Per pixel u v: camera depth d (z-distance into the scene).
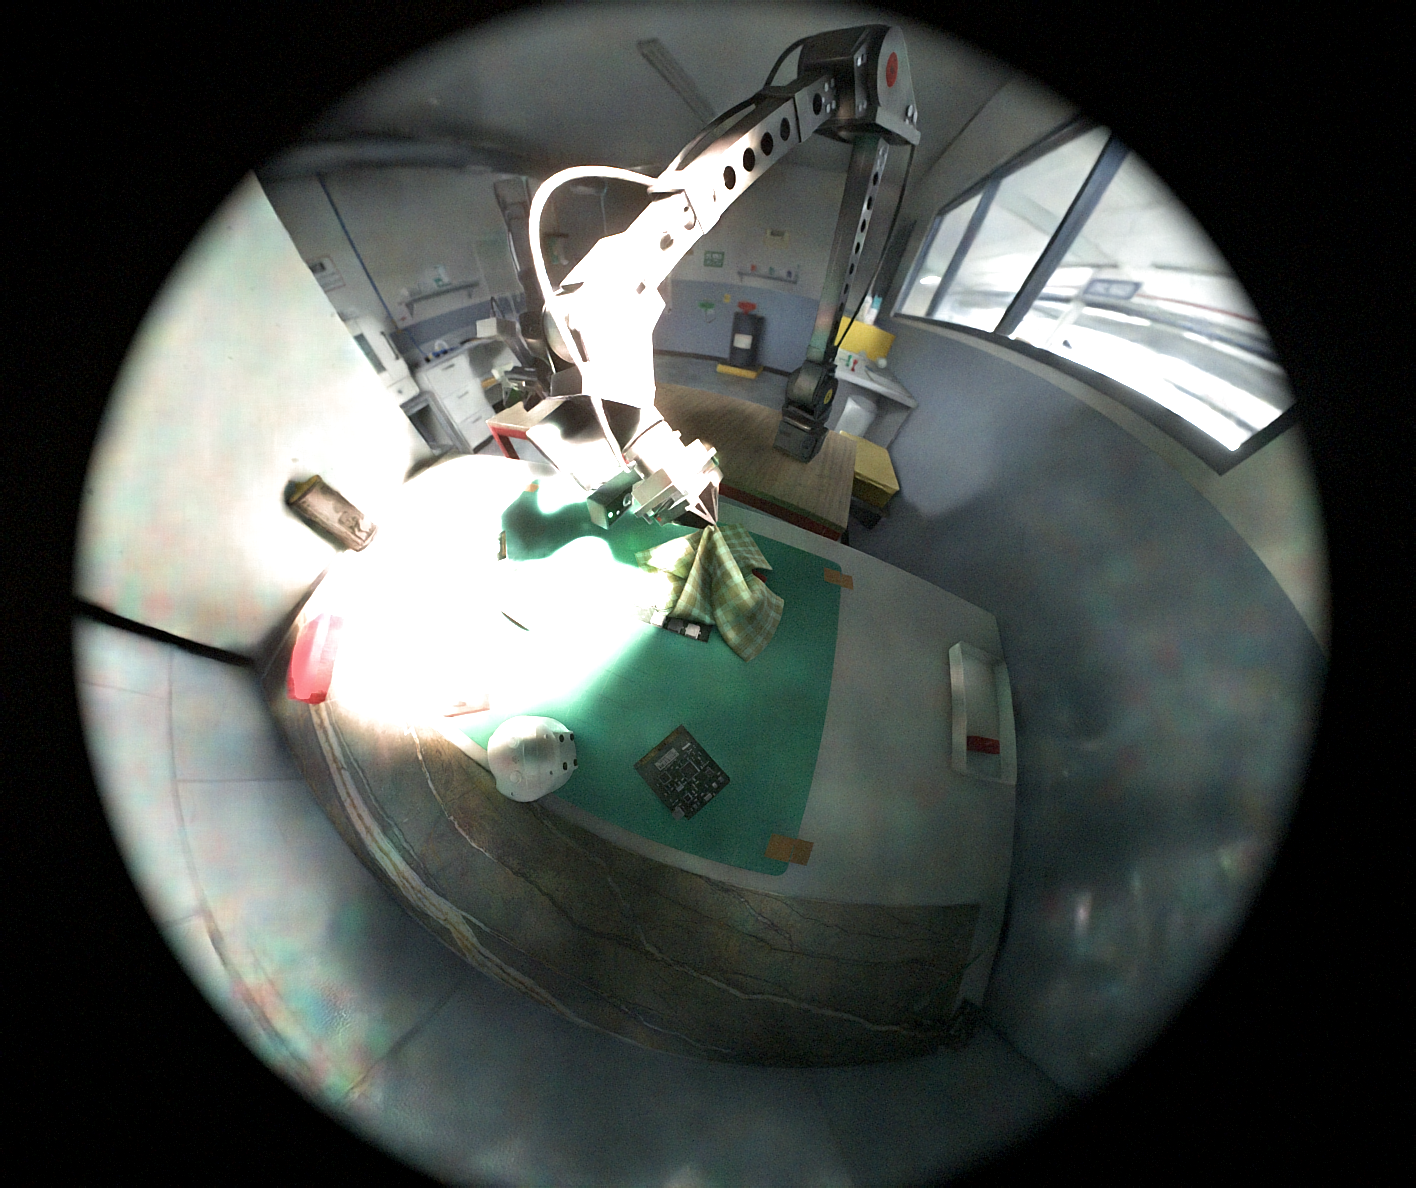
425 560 0.318
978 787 0.218
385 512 0.370
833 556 0.368
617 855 0.185
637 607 0.303
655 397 0.621
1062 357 0.221
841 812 0.214
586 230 1.642
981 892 0.154
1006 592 0.387
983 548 0.472
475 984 0.092
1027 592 0.336
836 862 0.190
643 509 0.236
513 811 0.190
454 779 0.193
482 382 1.618
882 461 0.992
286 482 0.182
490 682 0.248
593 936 0.144
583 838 0.188
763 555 0.354
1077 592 0.234
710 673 0.275
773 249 1.791
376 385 0.264
